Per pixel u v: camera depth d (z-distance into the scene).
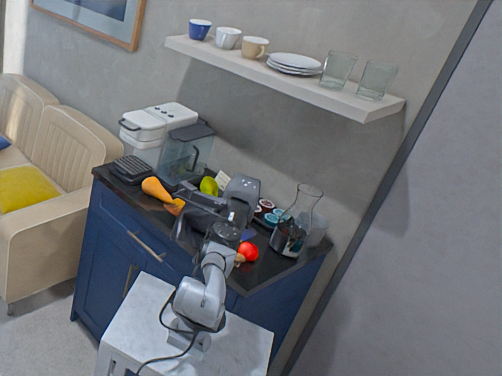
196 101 1.883
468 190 1.184
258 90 1.636
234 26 1.670
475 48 1.121
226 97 1.756
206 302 0.807
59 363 2.053
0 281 2.116
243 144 1.730
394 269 1.367
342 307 1.523
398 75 1.267
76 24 2.434
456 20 1.141
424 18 1.194
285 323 1.640
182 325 1.159
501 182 1.126
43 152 2.626
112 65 2.290
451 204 1.220
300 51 1.484
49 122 2.567
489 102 1.117
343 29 1.363
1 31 3.245
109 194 1.786
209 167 1.889
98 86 2.417
